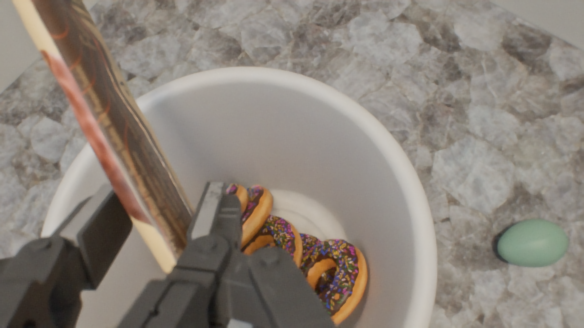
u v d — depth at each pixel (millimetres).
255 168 510
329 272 519
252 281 107
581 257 528
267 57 667
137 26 713
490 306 520
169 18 712
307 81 333
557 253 483
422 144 596
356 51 655
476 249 543
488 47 634
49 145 656
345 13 679
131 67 688
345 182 429
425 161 587
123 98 163
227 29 692
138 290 415
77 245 126
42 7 140
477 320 517
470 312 520
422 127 604
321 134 380
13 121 677
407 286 291
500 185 566
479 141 589
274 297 98
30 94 691
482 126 595
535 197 557
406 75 633
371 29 665
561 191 556
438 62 634
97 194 146
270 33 681
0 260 120
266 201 486
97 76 147
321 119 355
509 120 594
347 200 462
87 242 128
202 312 99
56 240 120
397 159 305
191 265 109
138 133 154
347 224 520
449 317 521
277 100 359
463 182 573
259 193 488
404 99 621
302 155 449
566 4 577
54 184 634
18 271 108
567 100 595
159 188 146
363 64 646
